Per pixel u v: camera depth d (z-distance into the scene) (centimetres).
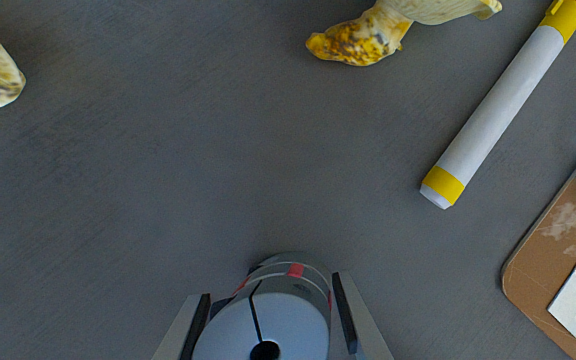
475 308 13.8
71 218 9.2
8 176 8.8
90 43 9.4
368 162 12.2
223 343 7.1
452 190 11.9
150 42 9.9
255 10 11.0
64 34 9.2
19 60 8.9
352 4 12.1
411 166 12.8
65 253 9.2
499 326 14.2
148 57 9.9
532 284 14.5
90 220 9.4
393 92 12.6
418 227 12.9
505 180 14.4
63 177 9.2
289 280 8.5
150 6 9.9
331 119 11.8
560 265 15.0
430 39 13.2
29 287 8.9
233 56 10.7
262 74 11.0
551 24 13.7
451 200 12.0
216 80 10.5
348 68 12.0
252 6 10.9
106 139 9.5
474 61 13.9
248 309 7.3
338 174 11.9
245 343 7.3
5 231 8.8
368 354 7.4
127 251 9.7
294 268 9.4
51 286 9.1
